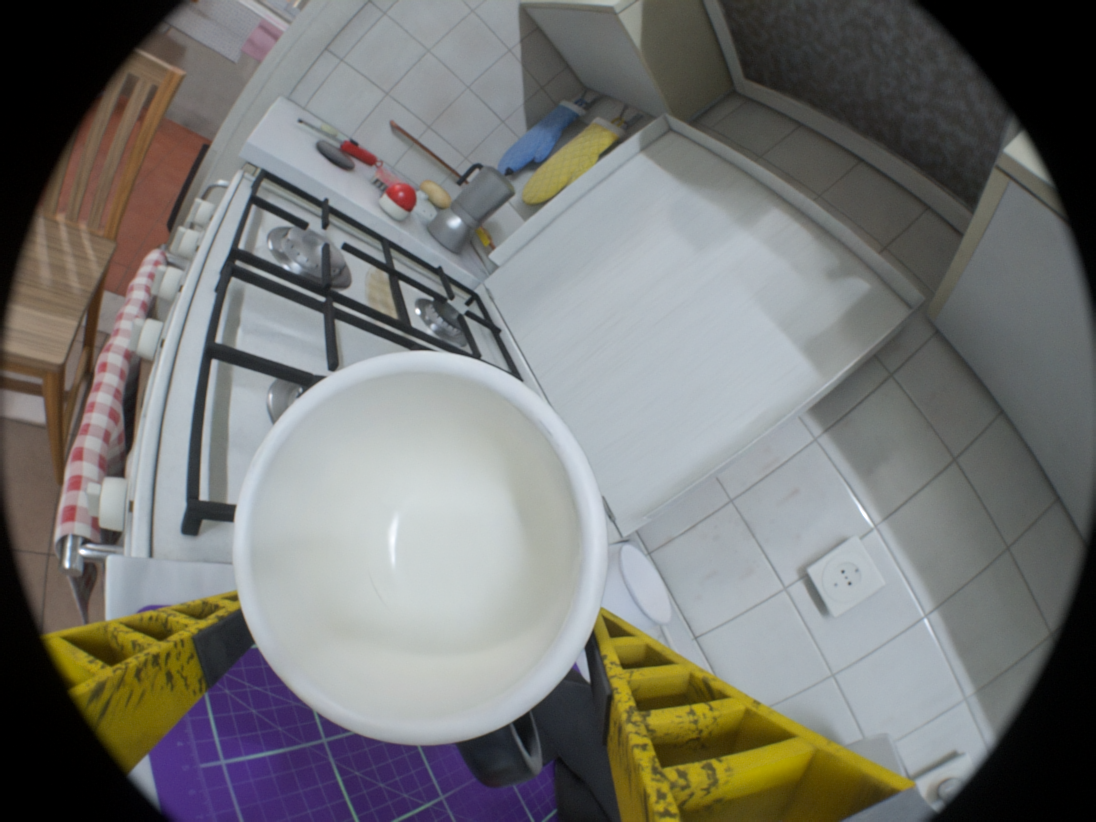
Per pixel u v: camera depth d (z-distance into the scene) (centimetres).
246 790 8.7
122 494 17.1
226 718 10.3
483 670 9.4
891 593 37.5
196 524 17.0
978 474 33.5
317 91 65.7
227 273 27.4
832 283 46.2
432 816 13.3
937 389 38.8
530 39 75.4
